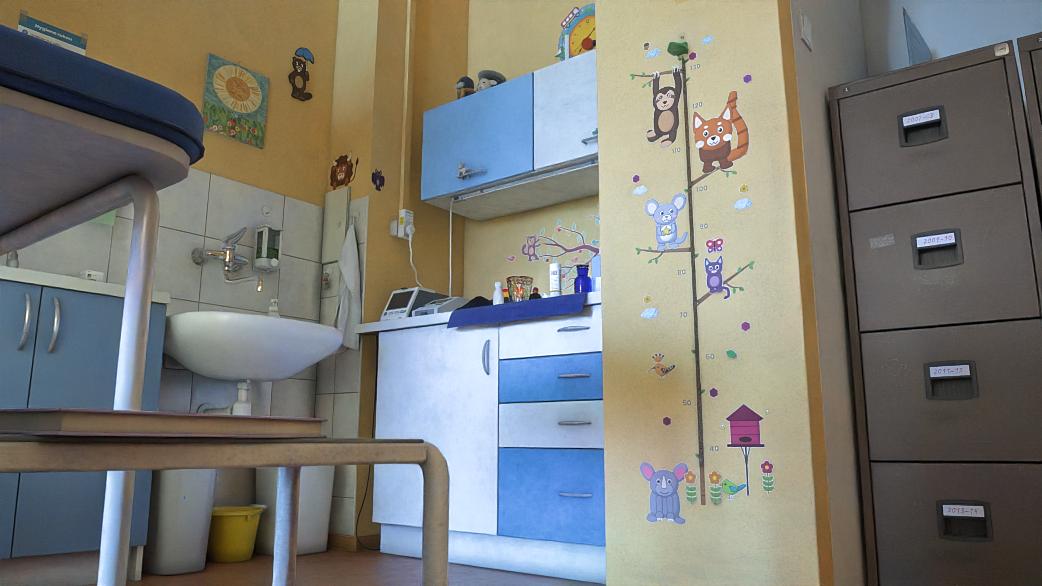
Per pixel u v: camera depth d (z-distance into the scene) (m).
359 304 2.923
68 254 2.332
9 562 1.899
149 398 2.198
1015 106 1.607
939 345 1.630
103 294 2.120
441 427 2.565
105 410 0.362
